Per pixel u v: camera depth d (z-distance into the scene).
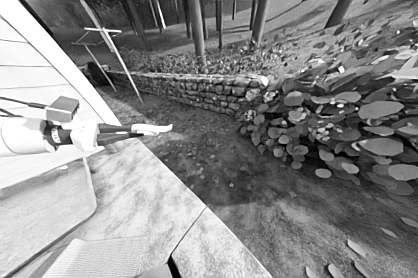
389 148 0.892
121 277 0.245
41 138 0.249
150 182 0.401
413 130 0.814
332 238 0.910
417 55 0.835
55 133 0.264
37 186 0.463
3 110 0.254
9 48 0.906
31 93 0.987
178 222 0.296
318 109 0.959
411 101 0.999
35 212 0.385
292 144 1.297
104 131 0.335
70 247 0.283
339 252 0.866
